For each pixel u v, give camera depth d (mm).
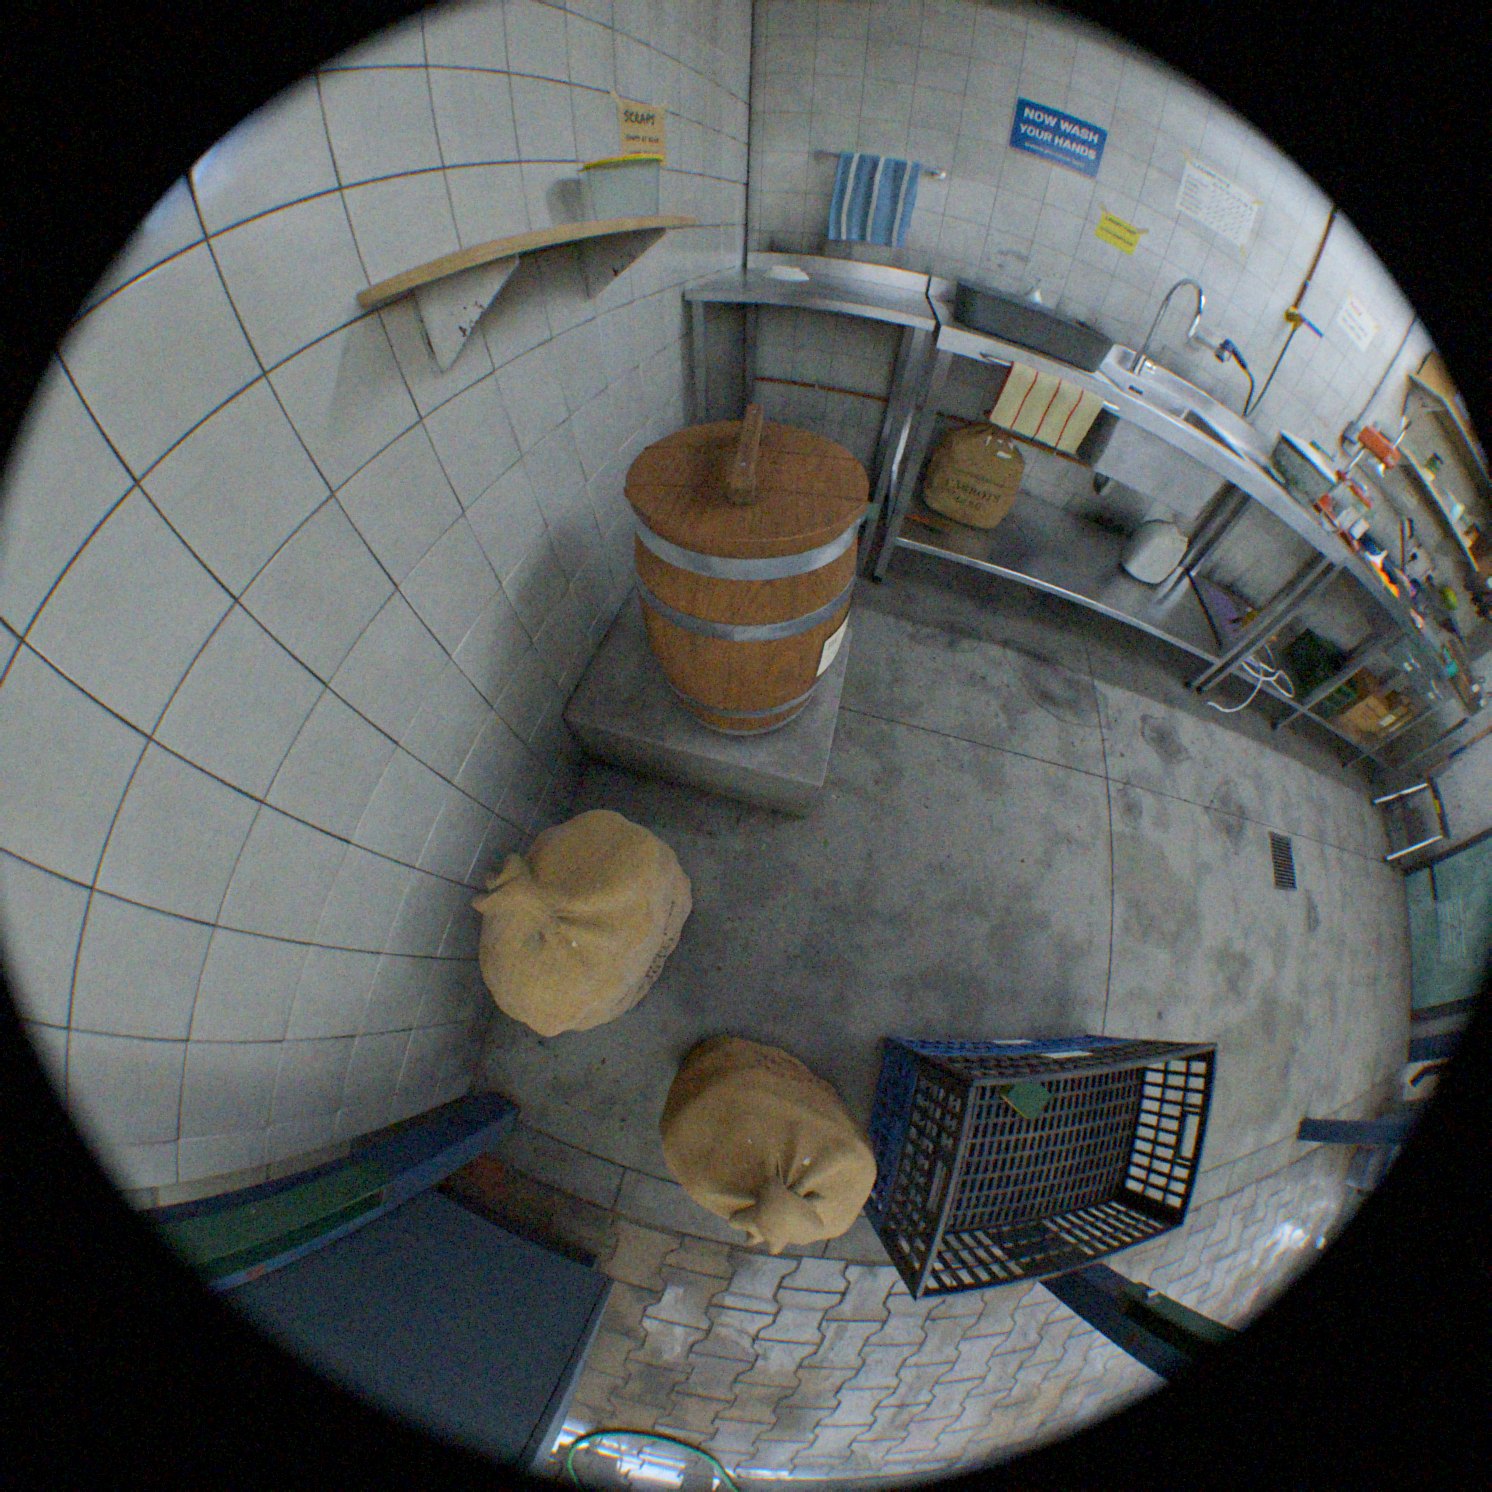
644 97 310
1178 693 1345
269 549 264
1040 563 1317
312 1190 184
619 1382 307
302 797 361
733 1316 470
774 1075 603
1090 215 564
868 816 1113
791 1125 468
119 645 132
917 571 1565
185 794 212
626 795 1128
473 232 290
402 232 213
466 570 564
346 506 337
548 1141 698
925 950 947
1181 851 1034
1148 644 1463
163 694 183
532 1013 505
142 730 164
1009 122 404
